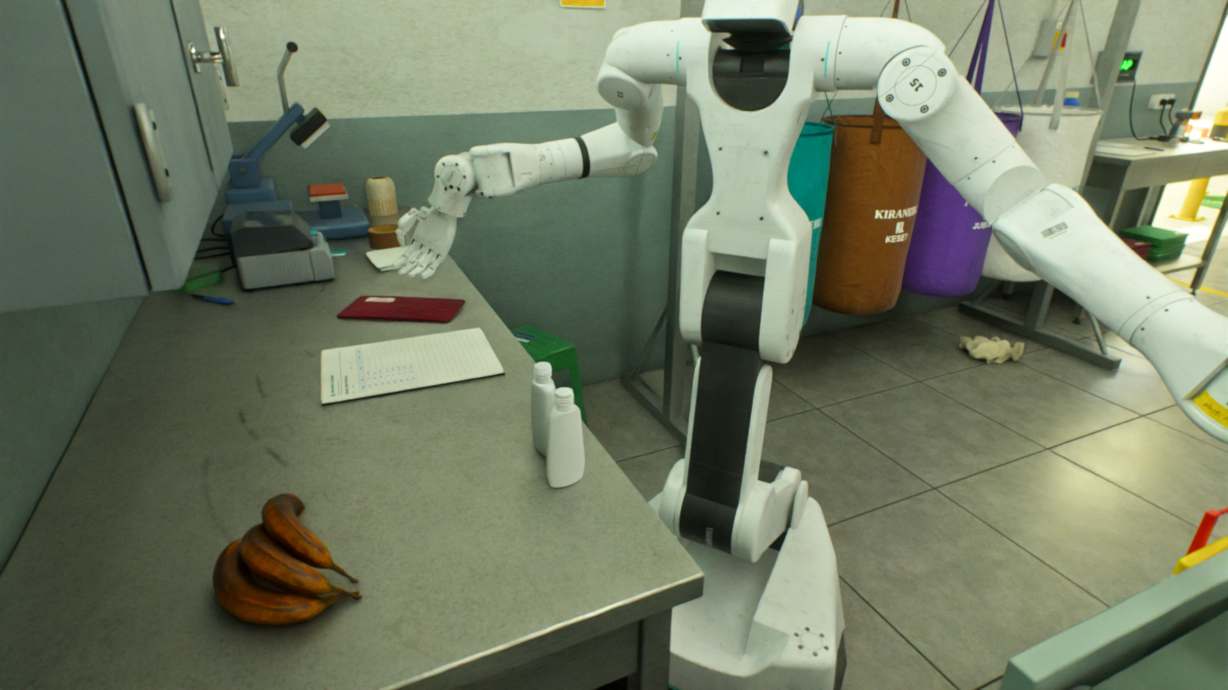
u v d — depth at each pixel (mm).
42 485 865
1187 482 2366
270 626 662
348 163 2260
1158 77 3936
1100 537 2100
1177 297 754
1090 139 2846
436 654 632
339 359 1204
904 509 2215
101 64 393
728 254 1158
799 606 1349
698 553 1595
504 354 1235
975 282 2865
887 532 2111
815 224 2347
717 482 1272
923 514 2192
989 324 3670
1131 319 775
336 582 715
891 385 3014
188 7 783
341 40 2121
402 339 1286
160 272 444
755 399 1204
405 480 880
